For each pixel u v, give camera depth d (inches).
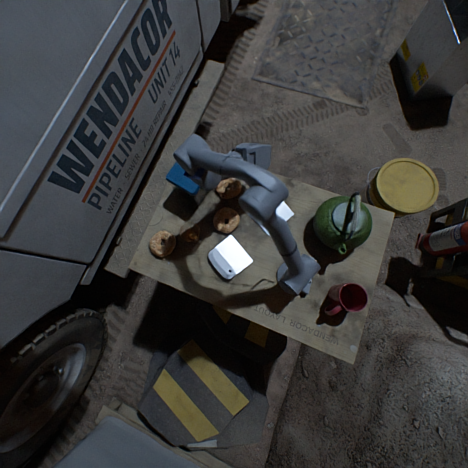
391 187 51.62
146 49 37.44
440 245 48.51
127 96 37.15
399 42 76.71
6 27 20.91
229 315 47.01
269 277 32.46
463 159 66.90
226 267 32.22
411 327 47.93
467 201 53.52
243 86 77.00
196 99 58.27
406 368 40.68
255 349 43.15
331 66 76.21
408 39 70.30
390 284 60.97
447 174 66.26
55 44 25.04
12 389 36.40
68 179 32.39
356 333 30.24
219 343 49.46
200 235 34.39
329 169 68.88
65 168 31.36
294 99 74.71
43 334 39.90
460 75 64.31
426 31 63.99
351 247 29.51
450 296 59.44
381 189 51.67
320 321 30.83
